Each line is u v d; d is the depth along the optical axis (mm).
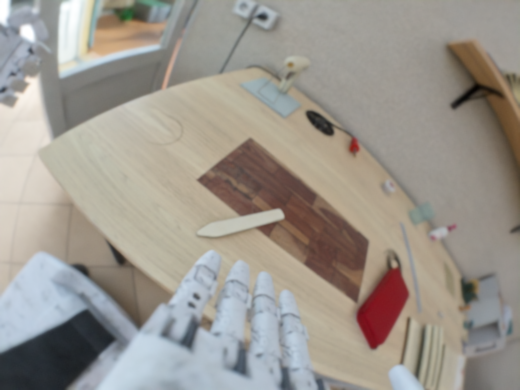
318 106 710
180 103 362
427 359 299
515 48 184
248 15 537
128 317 492
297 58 418
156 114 320
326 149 544
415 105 536
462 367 442
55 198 726
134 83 763
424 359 303
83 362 228
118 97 741
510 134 341
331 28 497
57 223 690
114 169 241
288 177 401
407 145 637
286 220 344
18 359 107
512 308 684
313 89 675
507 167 433
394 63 484
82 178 211
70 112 546
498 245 603
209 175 313
